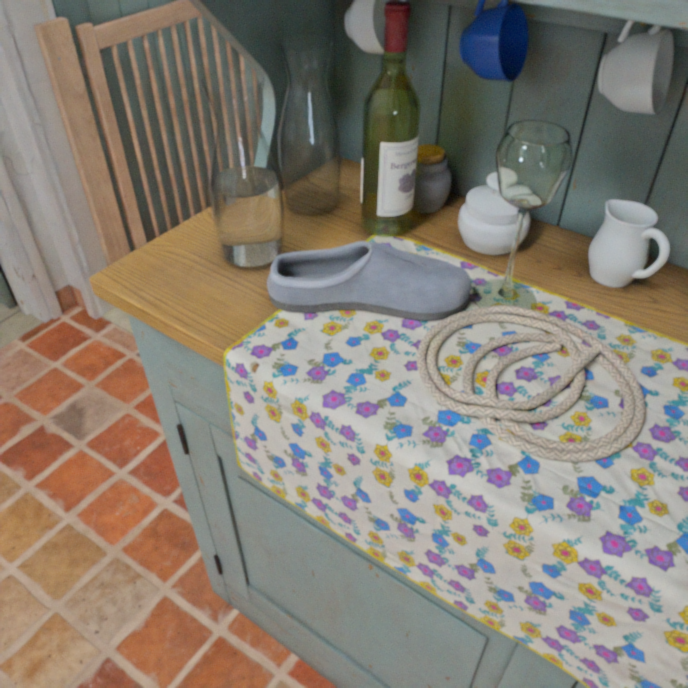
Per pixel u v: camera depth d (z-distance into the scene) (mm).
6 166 1872
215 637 1389
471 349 729
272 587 1197
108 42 1810
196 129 2422
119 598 1455
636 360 713
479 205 842
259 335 749
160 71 2185
